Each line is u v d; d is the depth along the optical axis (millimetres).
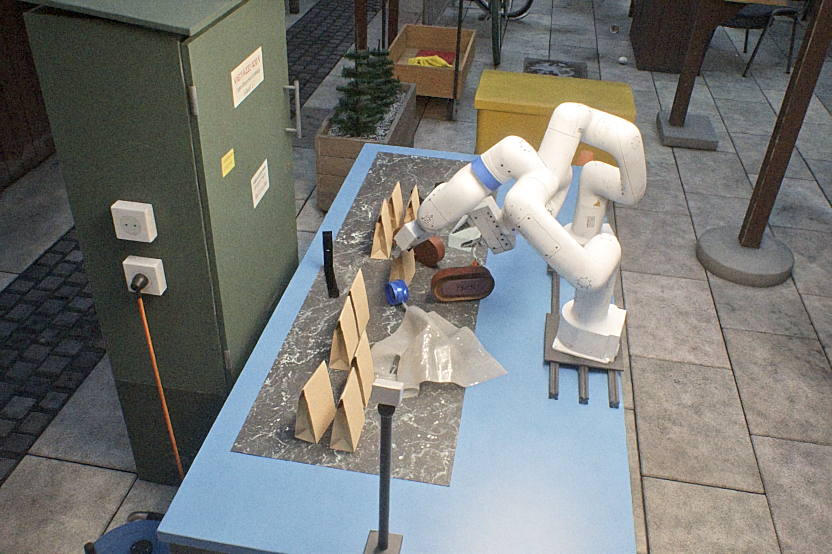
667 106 5046
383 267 2014
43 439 2396
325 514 1348
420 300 1896
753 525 2225
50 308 2962
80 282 3114
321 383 1474
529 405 1601
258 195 1983
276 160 2094
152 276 1763
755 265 3266
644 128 4713
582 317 1673
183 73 1501
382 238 2024
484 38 6156
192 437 2118
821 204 3954
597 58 5840
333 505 1365
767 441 2513
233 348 1946
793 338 2985
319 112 4720
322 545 1294
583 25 6594
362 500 1377
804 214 3854
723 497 2308
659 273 3340
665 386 2721
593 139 1712
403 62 4963
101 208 1721
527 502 1388
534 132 3567
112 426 2455
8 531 2108
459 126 4622
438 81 4463
